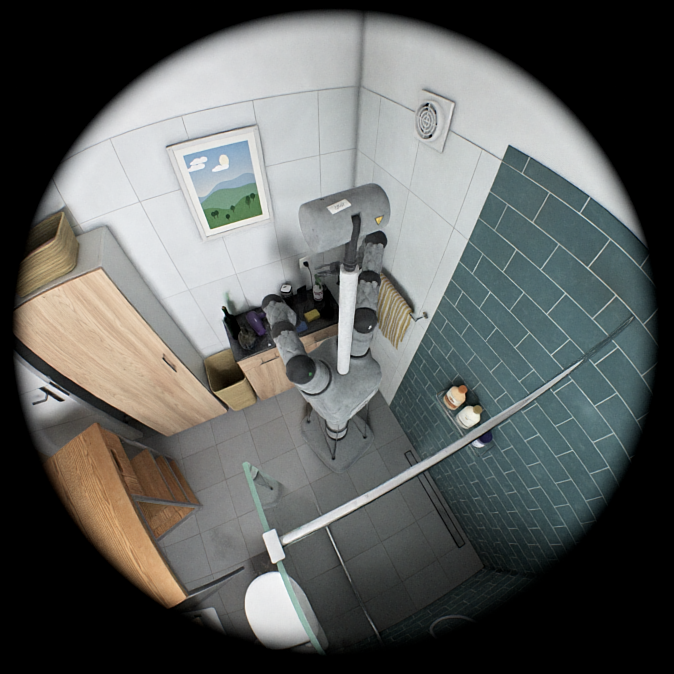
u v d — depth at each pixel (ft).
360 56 3.585
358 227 2.130
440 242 3.775
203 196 4.208
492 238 2.968
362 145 4.539
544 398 3.039
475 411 3.982
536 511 3.695
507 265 2.919
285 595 4.556
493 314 3.364
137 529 3.706
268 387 7.567
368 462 7.335
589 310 2.246
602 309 2.129
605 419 2.366
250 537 6.298
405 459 7.375
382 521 6.541
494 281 3.167
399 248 4.742
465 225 3.259
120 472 4.272
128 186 3.597
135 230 4.115
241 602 5.475
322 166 4.756
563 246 2.273
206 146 3.679
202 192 4.154
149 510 5.235
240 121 3.656
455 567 5.912
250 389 7.495
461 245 3.444
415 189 3.814
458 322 4.034
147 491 5.445
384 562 6.030
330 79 3.707
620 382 2.135
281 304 4.162
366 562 6.036
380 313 5.666
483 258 3.192
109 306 3.724
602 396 2.347
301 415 8.037
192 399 6.528
